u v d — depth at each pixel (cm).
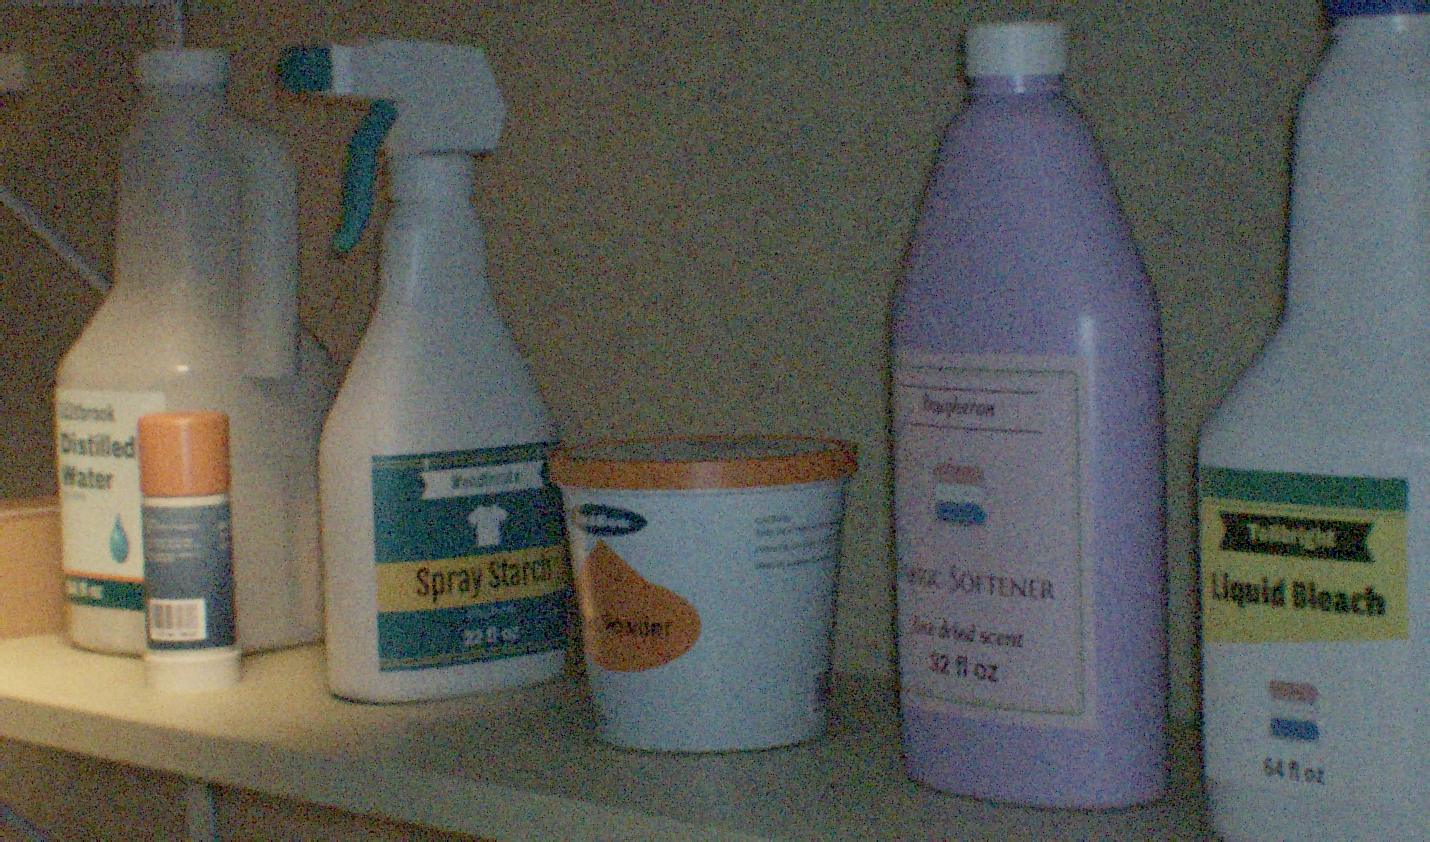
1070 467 113.9
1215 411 108.3
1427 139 104.5
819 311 146.5
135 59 157.4
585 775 124.3
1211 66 129.9
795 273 147.4
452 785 124.8
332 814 175.2
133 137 156.8
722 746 127.4
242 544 155.0
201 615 146.1
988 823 113.7
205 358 153.8
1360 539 103.2
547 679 145.1
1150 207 132.6
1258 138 128.5
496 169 161.7
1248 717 106.8
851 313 145.1
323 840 175.9
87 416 156.3
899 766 124.3
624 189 155.1
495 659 142.8
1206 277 130.9
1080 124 115.8
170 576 145.9
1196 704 132.7
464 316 142.8
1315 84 106.8
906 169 142.1
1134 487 114.2
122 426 154.7
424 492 140.5
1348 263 105.7
